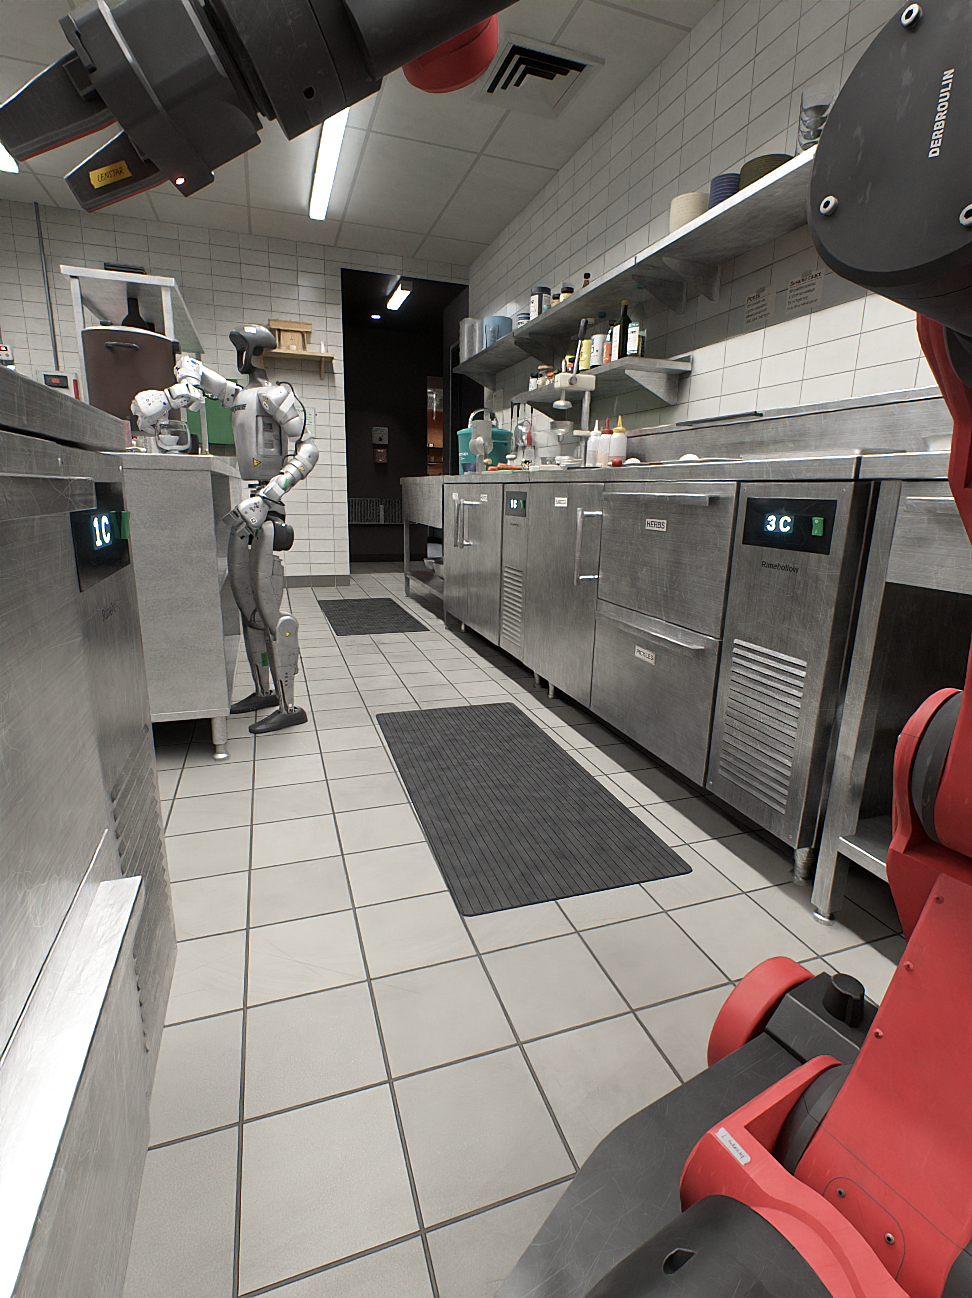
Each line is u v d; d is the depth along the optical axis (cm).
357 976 108.4
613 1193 59.8
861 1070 50.0
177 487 168.8
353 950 114.5
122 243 429.5
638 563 173.1
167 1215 71.9
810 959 114.9
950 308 26.5
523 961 112.8
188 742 204.7
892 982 50.6
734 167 225.5
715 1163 47.7
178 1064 90.9
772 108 207.6
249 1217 72.0
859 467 108.3
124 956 49.0
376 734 215.3
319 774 184.3
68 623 51.5
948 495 95.1
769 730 131.1
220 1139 80.6
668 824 161.1
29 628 43.2
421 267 496.2
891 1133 46.9
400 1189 75.4
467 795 173.0
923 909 50.8
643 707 174.9
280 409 192.8
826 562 115.2
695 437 193.0
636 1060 93.5
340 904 127.0
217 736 189.5
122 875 65.8
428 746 205.3
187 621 177.4
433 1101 86.4
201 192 389.0
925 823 49.3
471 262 499.3
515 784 180.2
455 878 135.8
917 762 49.5
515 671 294.7
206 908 124.7
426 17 33.2
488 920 123.4
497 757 198.1
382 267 486.9
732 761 142.1
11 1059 36.3
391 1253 68.9
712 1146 48.4
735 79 222.3
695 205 217.4
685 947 117.3
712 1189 47.3
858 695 113.2
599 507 191.5
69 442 58.7
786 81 201.5
